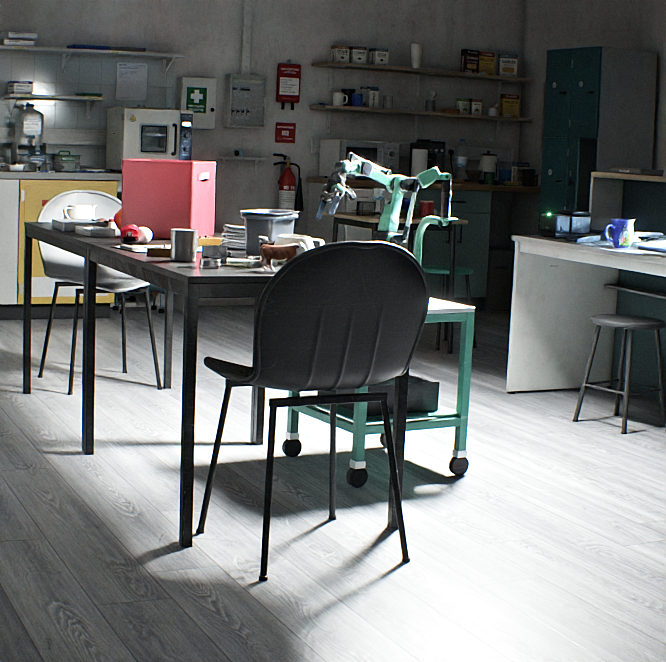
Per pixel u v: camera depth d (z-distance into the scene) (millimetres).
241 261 3702
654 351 5770
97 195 5806
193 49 8329
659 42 7943
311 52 8686
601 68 7726
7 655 2577
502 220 9533
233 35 8431
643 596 3118
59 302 7564
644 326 5037
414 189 4276
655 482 4283
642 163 7959
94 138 8088
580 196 8143
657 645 2784
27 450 4361
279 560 3320
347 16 8759
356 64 8559
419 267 3214
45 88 7945
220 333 7353
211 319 7932
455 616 2952
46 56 7915
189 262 3673
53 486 3920
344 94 8726
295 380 3174
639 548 3523
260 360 3123
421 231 4126
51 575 3098
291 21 8590
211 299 8598
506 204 9528
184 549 3372
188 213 4503
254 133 8600
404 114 9035
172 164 4492
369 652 2713
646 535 3652
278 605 2982
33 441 4498
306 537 3533
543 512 3874
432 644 2772
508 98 9204
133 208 4545
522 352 5834
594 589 3167
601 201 5912
